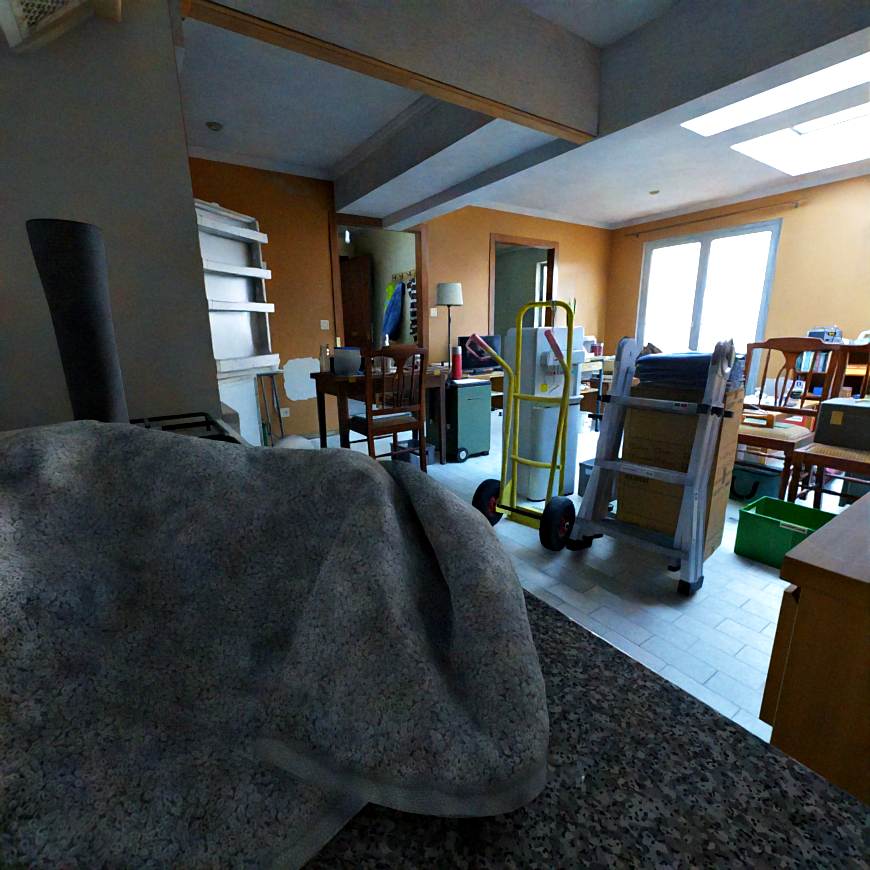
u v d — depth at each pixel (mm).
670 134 3326
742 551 2006
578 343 2605
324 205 4022
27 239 785
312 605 190
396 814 152
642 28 2111
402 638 173
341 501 231
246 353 2391
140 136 845
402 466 285
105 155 822
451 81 1846
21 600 155
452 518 244
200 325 961
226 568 214
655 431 2003
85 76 787
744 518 1979
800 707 552
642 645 1468
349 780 149
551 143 2620
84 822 128
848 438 2040
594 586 1806
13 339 800
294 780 153
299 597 223
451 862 138
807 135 4185
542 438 2589
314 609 188
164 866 129
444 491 272
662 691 200
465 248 4966
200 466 236
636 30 2134
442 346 5043
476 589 202
